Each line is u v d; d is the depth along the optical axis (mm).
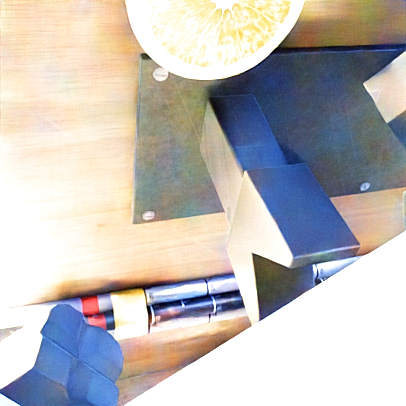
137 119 329
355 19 331
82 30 281
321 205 273
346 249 256
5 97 295
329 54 336
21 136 317
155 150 349
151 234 419
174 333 543
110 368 111
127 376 579
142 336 527
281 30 271
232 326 571
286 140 380
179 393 51
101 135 334
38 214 366
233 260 320
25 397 99
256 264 293
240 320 567
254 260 293
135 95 321
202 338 569
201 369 52
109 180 364
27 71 288
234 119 321
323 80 350
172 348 565
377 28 341
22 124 311
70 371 102
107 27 284
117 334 457
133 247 423
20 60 282
